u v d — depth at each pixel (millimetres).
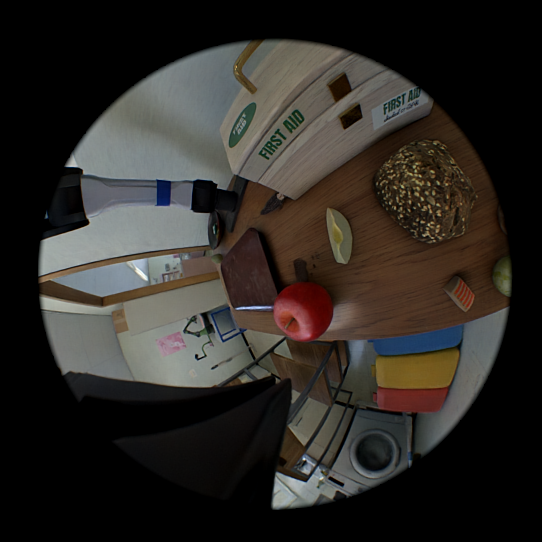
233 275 388
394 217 77
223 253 438
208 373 1597
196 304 1348
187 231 475
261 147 68
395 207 68
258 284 286
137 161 103
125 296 713
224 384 502
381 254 104
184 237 503
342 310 153
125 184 64
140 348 1003
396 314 97
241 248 312
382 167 64
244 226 292
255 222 256
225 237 397
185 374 1327
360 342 693
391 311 102
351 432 397
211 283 1593
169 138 108
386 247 98
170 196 138
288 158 87
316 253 168
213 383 1556
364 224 111
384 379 263
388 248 97
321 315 111
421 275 72
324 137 64
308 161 95
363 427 389
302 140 67
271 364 1843
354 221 118
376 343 305
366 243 114
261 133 55
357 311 136
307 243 175
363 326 131
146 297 921
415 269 77
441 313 54
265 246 238
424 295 71
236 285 387
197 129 123
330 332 173
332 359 636
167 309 1067
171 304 1121
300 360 874
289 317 140
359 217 113
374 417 425
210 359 1749
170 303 1116
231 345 2145
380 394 266
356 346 719
